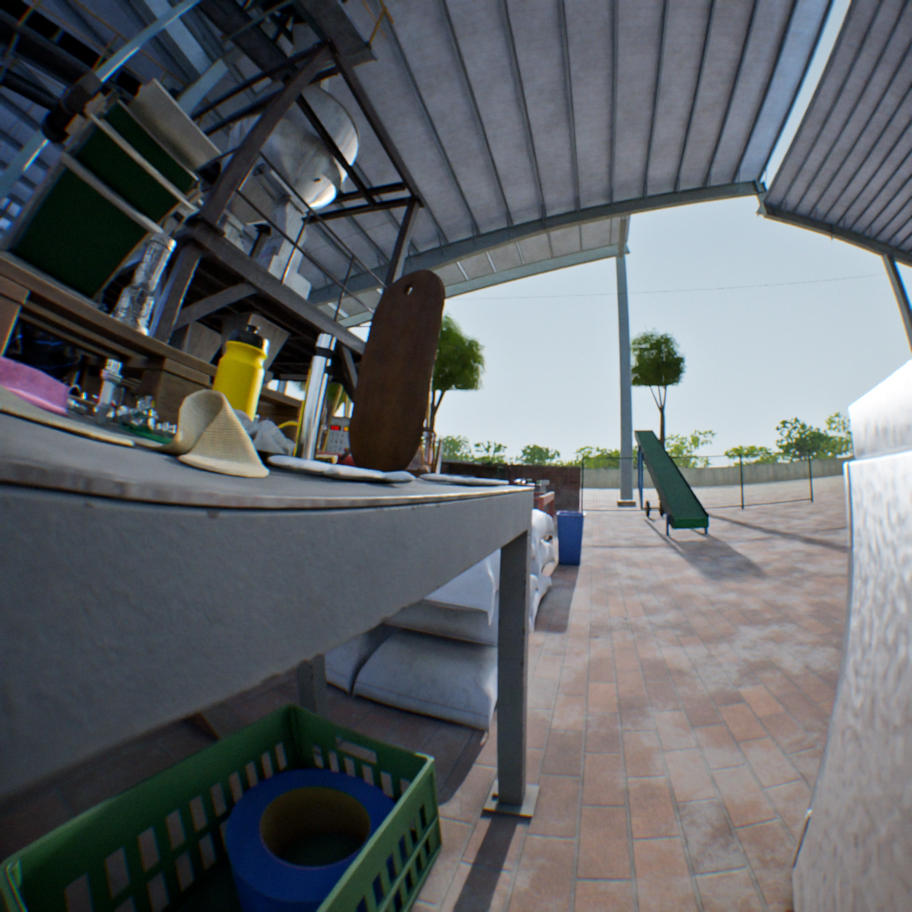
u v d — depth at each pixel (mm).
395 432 558
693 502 5428
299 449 405
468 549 361
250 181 3796
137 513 59
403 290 676
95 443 87
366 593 177
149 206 1127
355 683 831
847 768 198
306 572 133
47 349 301
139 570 54
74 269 960
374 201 5286
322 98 3860
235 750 256
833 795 194
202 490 87
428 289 635
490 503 454
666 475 6743
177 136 1003
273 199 3696
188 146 1085
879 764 142
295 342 3966
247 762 263
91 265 1046
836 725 288
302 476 272
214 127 3268
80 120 547
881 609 267
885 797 105
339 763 385
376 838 191
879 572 295
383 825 218
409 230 5145
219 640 75
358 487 259
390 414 577
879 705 196
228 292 2167
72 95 448
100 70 872
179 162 1128
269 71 2784
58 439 58
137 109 757
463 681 893
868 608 306
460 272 14404
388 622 1037
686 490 5941
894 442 311
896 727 147
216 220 1931
